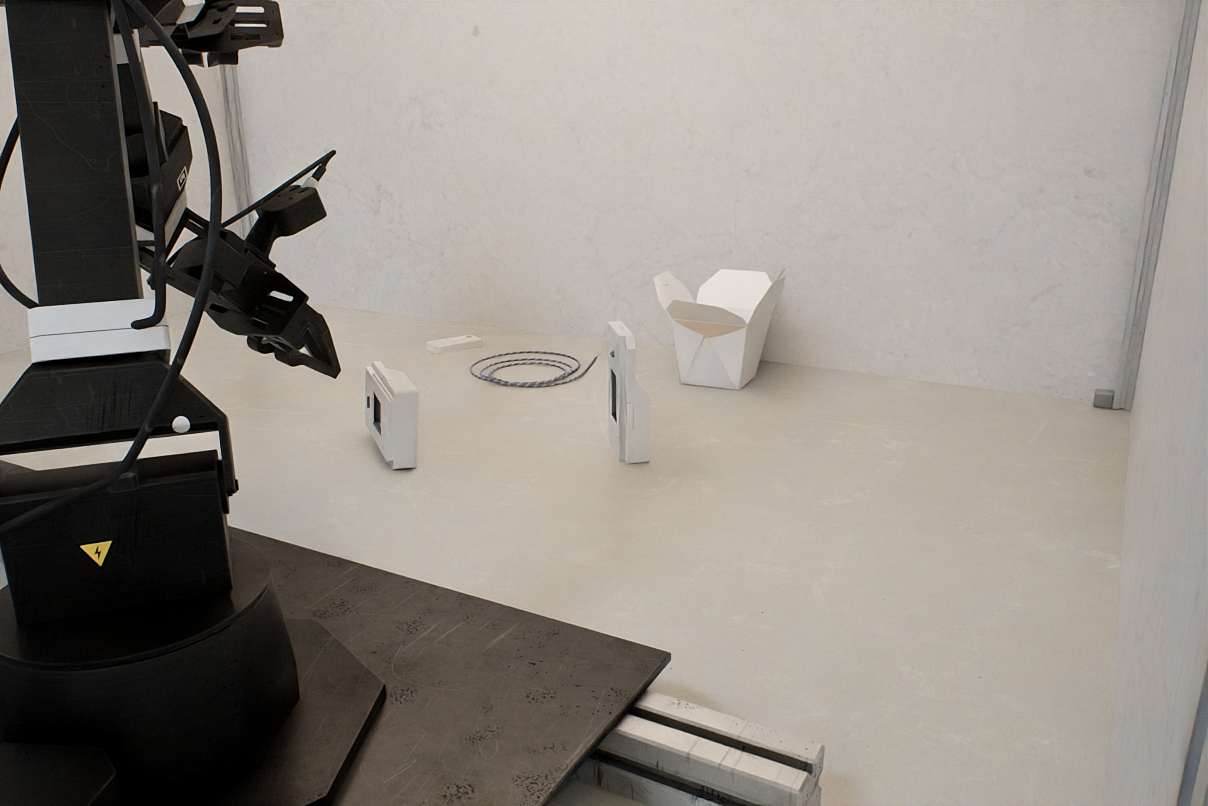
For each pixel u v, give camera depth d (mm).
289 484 900
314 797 416
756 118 1229
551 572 729
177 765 411
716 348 1167
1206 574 249
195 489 425
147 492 418
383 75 1493
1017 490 876
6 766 369
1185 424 378
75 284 422
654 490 881
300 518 826
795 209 1236
